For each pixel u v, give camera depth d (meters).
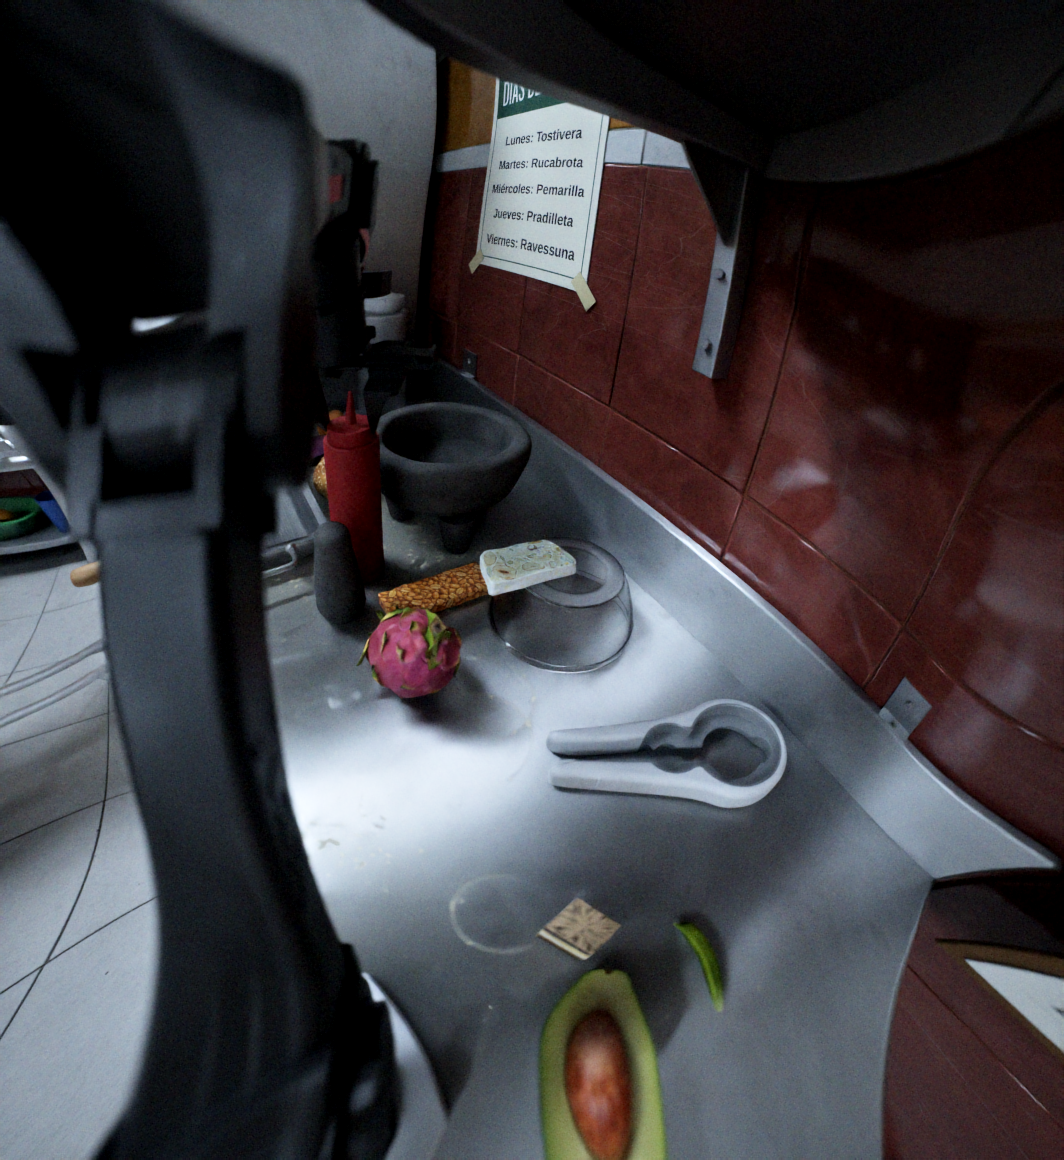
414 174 0.701
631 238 0.479
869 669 0.390
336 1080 0.132
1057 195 0.218
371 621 0.528
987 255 0.232
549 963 0.283
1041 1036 0.289
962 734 0.301
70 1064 0.733
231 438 0.117
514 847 0.362
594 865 0.355
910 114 0.247
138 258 0.106
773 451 0.432
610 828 0.382
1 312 0.091
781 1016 0.252
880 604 0.371
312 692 0.449
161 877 0.115
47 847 0.926
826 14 0.196
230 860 0.120
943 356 0.258
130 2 0.085
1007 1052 0.353
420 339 0.994
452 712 0.455
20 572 1.611
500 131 0.569
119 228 0.101
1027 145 0.223
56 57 0.089
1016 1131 0.375
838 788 0.409
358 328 0.370
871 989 0.268
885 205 0.259
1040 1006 0.281
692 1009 0.252
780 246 0.338
